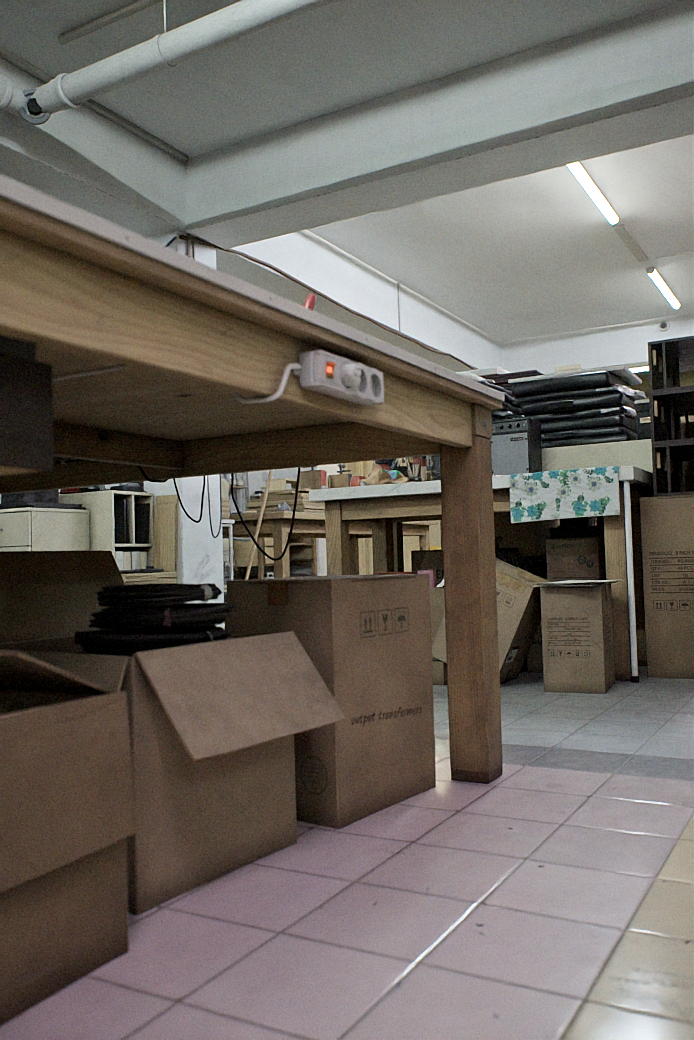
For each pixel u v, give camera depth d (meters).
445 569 1.923
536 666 3.583
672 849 1.427
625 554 3.305
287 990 0.997
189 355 1.086
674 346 3.434
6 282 0.852
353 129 4.297
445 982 1.004
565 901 1.227
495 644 1.933
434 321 7.690
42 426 0.991
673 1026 0.898
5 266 0.852
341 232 5.965
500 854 1.427
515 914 1.188
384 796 1.707
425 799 1.764
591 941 1.099
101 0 3.444
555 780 1.881
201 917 1.209
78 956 1.038
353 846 1.489
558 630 3.070
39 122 3.645
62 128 4.057
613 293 7.563
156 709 1.269
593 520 4.926
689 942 1.088
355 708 1.643
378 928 1.156
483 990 0.983
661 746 2.177
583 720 2.542
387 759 1.720
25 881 0.947
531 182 5.251
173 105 4.249
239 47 3.786
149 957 1.091
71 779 1.023
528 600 3.150
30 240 0.882
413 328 7.303
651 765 1.988
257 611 1.713
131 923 1.196
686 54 3.540
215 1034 0.908
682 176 5.229
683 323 8.290
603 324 8.586
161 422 2.037
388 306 6.916
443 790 1.827
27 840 0.957
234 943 1.123
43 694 1.180
